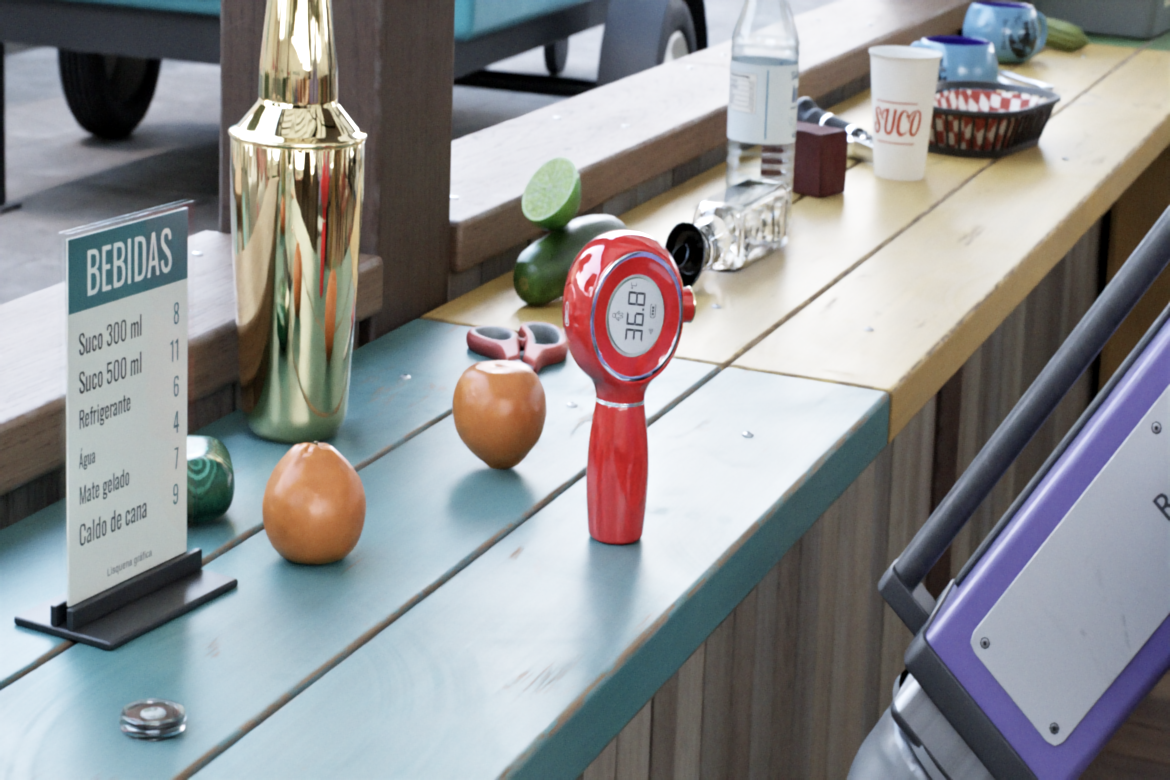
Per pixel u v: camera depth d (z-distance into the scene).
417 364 1.760
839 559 3.316
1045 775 1.181
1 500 1.406
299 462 1.337
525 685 1.200
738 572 1.426
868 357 1.844
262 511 1.350
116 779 1.075
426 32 1.868
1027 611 1.170
